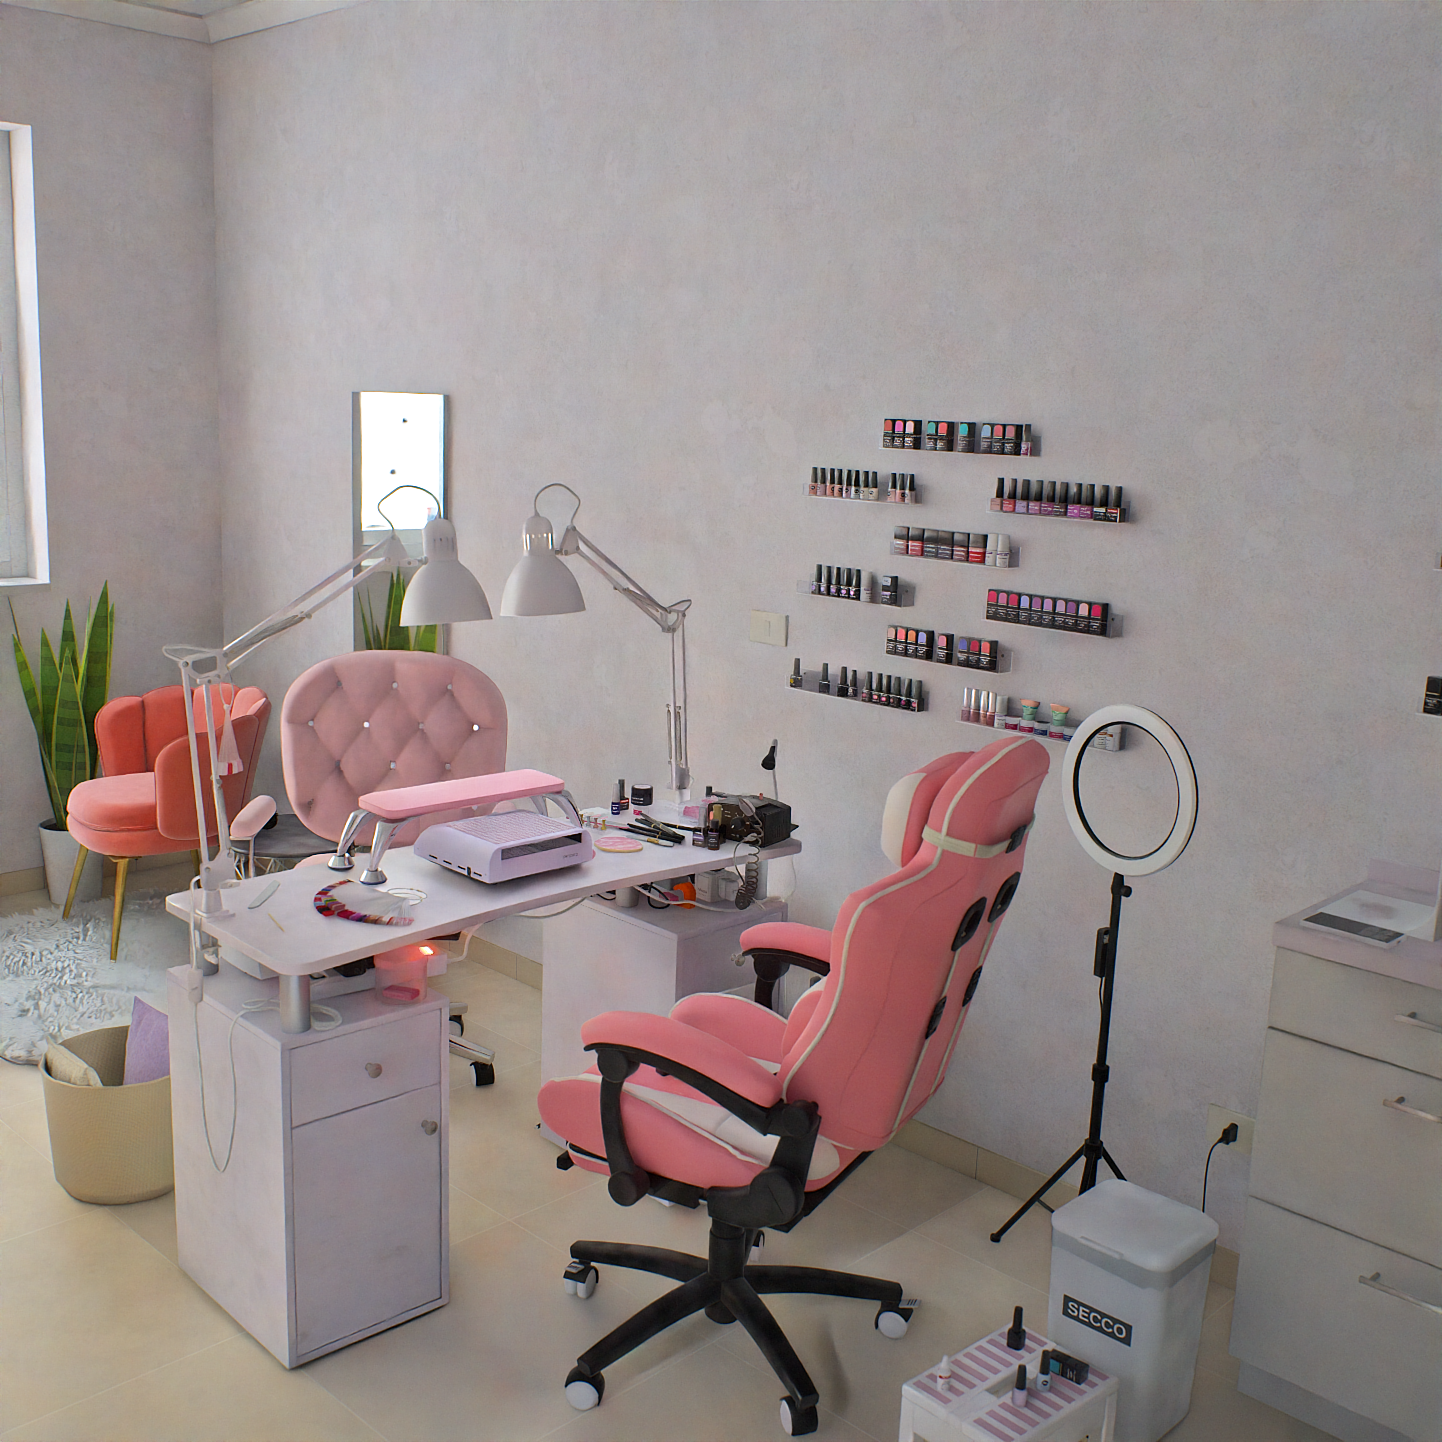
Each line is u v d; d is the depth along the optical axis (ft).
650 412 13.179
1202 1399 9.123
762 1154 8.587
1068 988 10.963
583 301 13.593
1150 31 9.710
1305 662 9.504
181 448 17.863
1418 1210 8.114
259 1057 8.824
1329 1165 8.429
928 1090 8.844
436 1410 8.769
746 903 10.848
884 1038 8.034
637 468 13.367
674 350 12.900
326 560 16.888
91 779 16.984
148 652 17.983
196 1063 9.461
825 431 11.894
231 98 17.161
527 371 14.218
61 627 17.205
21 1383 8.833
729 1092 8.045
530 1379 9.086
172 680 18.253
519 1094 12.828
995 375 10.793
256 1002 9.166
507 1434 8.589
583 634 14.103
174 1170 9.894
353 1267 9.213
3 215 16.573
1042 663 10.803
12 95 15.910
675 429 12.998
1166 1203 8.882
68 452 16.942
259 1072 8.846
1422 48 8.615
